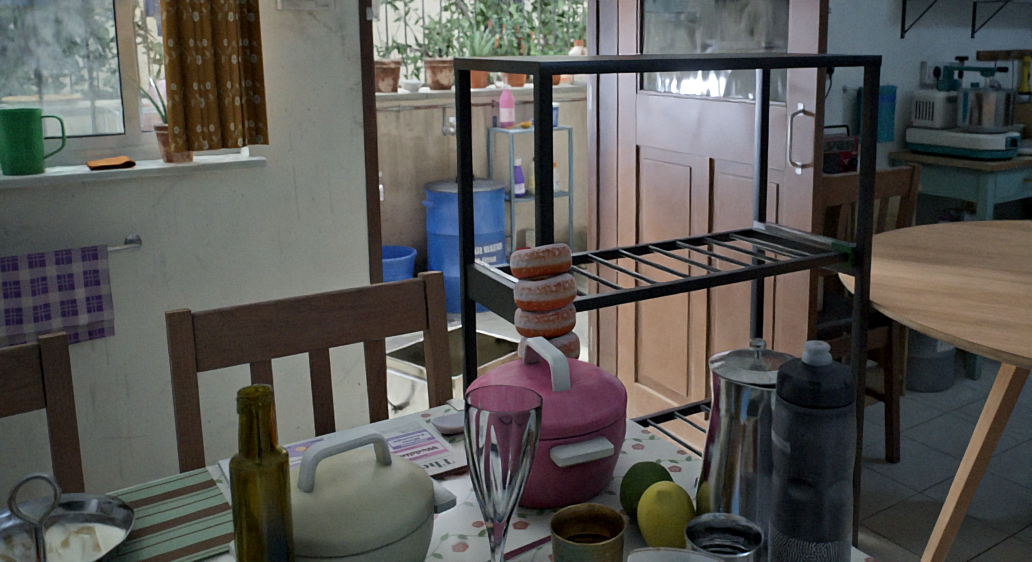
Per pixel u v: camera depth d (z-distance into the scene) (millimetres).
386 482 871
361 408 2612
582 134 5313
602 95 3135
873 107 1837
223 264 2335
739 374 888
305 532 813
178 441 1318
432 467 1131
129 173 2124
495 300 1657
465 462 1144
